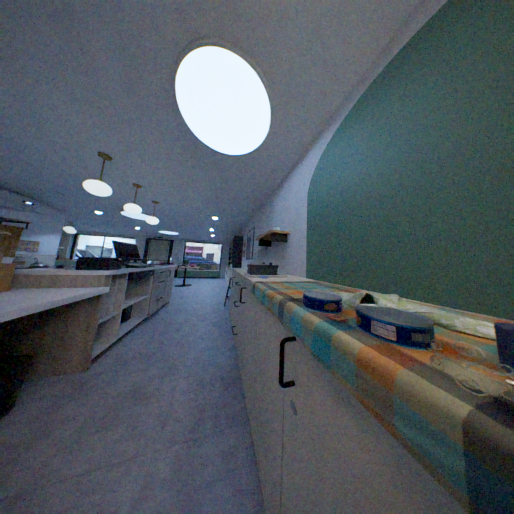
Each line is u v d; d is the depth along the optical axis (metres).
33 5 0.498
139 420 0.627
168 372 0.898
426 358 0.148
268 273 0.912
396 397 0.121
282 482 0.310
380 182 0.518
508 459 0.076
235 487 0.451
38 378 0.821
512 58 0.290
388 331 0.175
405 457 0.126
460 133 0.347
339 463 0.186
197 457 0.516
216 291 3.296
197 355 1.067
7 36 0.572
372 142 0.560
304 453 0.251
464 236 0.328
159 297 1.855
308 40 0.556
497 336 0.138
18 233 1.945
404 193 0.445
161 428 0.600
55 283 0.881
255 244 2.413
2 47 0.603
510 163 0.282
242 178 1.495
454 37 0.371
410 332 0.164
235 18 0.511
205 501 0.422
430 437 0.101
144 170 1.416
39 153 1.227
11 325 0.810
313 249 0.858
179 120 0.894
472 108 0.333
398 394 0.120
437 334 0.202
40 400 0.699
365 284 0.537
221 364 0.983
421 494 0.115
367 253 0.541
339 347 0.181
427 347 0.161
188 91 0.717
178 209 2.492
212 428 0.607
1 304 0.561
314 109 0.803
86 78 0.698
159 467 0.488
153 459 0.507
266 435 0.410
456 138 0.352
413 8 0.479
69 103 0.816
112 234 5.168
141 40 0.570
